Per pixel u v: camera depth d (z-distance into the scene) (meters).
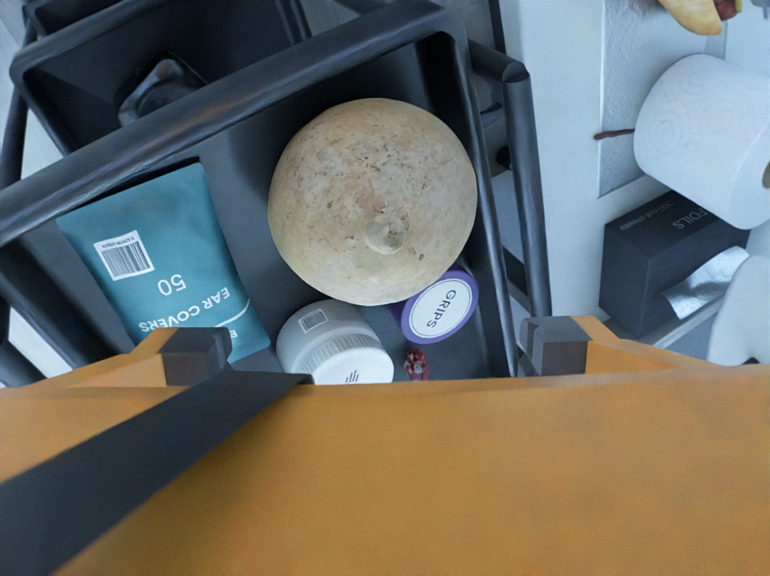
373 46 0.290
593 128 0.461
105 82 0.553
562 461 0.052
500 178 1.525
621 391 0.064
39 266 0.307
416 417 0.060
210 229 0.337
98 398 0.064
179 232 0.324
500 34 0.439
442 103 0.361
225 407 0.055
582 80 0.427
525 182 0.350
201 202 0.328
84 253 0.310
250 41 0.600
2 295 0.271
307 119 0.338
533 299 0.425
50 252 0.308
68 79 0.535
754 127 0.396
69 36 0.484
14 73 0.478
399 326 0.440
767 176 0.451
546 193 0.477
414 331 0.444
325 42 0.301
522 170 0.344
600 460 0.051
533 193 0.356
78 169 0.268
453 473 0.050
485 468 0.051
